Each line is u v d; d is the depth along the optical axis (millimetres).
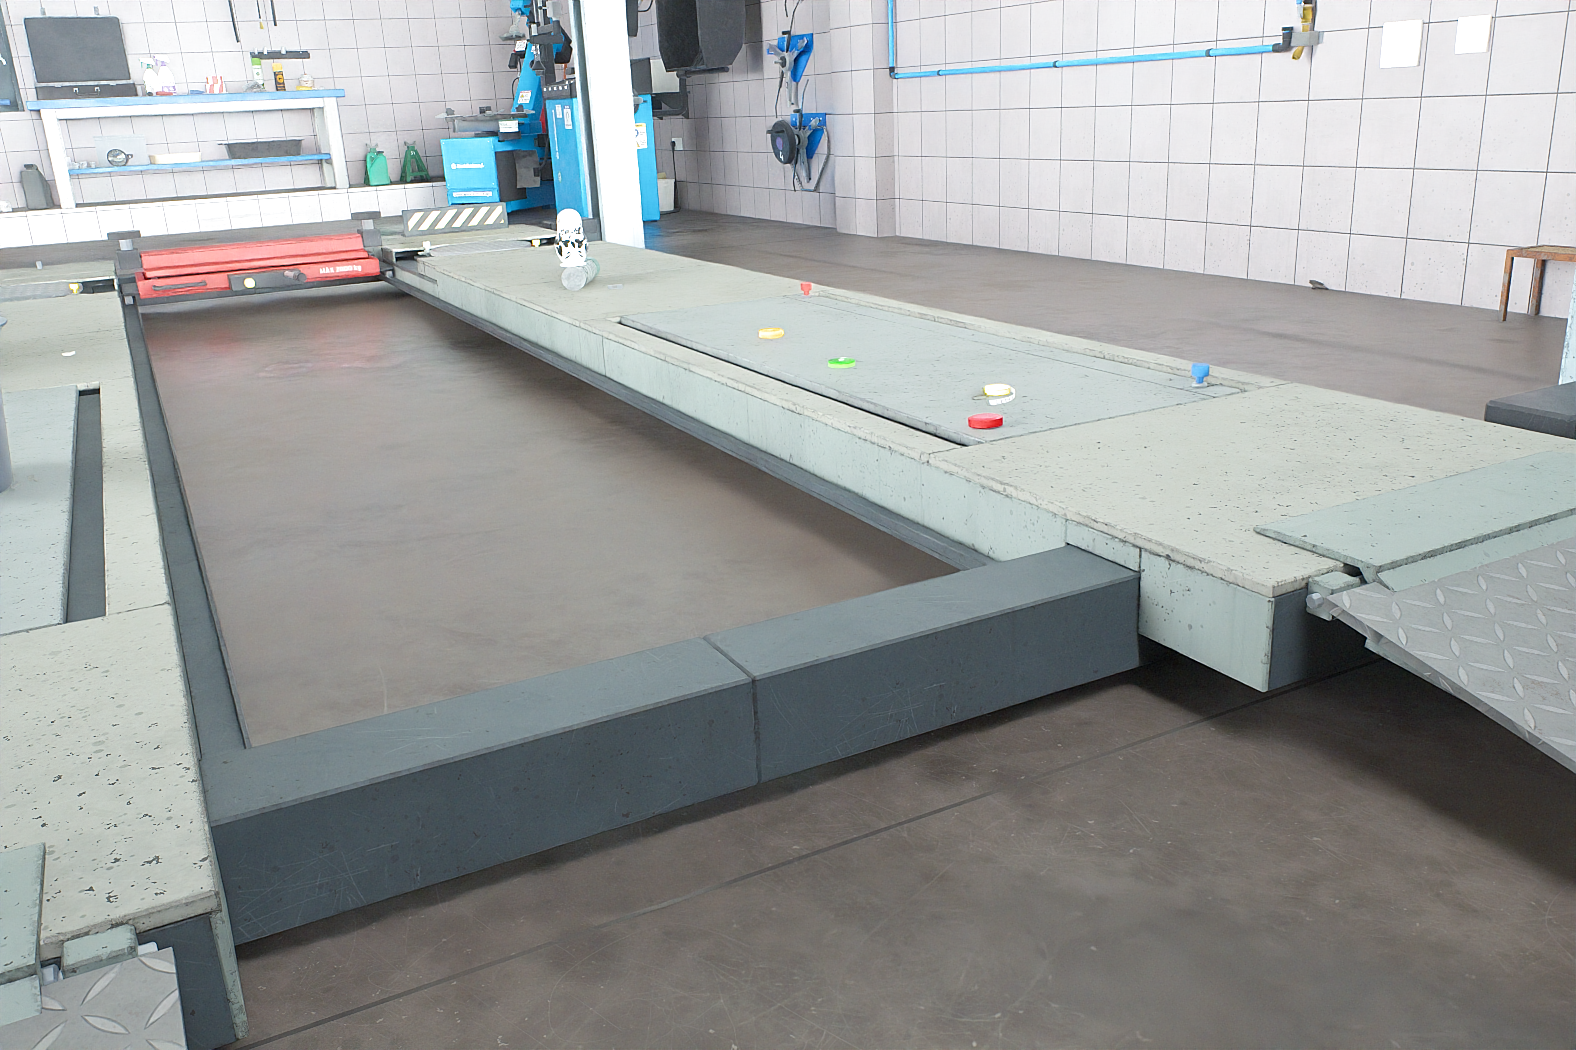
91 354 2826
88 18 8516
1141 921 1039
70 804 926
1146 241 4727
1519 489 1420
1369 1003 935
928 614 1304
